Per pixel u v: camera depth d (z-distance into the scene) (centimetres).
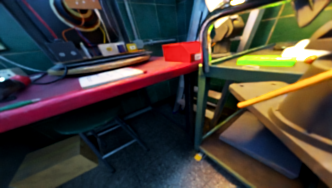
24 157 66.6
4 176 52.6
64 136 87.8
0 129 16.4
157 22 84.8
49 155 63.9
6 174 53.7
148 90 113.1
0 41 50.0
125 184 62.7
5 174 53.4
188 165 68.0
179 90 101.0
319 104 6.0
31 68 59.6
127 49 41.4
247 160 51.1
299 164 43.6
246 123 66.6
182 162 70.1
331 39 6.2
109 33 47.0
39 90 24.9
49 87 26.3
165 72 28.9
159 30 88.9
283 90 6.4
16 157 62.6
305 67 21.5
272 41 56.1
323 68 5.8
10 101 20.2
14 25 50.0
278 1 12.1
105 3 44.5
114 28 49.1
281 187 41.0
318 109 6.1
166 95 132.7
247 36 50.7
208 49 23.3
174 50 34.9
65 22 35.3
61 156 62.3
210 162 68.0
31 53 57.0
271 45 51.4
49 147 69.7
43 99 19.0
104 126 95.9
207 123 99.2
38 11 34.4
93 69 30.9
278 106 9.3
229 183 57.2
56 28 37.5
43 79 37.9
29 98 20.4
